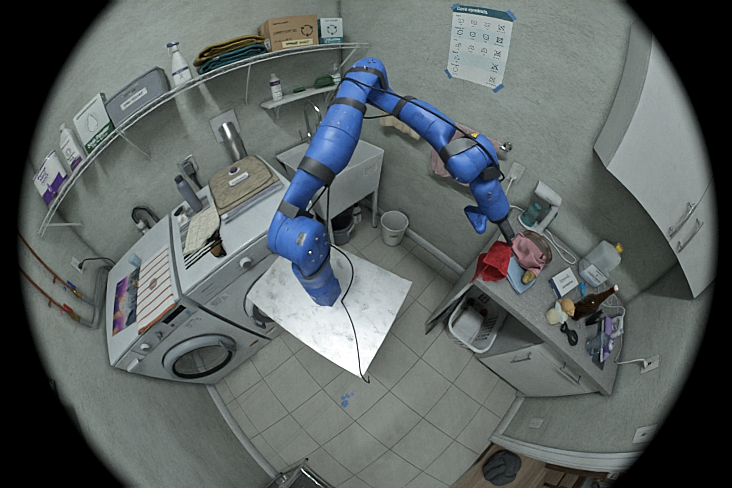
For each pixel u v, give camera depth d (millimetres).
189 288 566
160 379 553
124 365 321
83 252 338
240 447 651
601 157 349
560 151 591
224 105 835
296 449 803
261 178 863
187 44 412
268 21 513
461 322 1355
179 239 703
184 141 770
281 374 1164
